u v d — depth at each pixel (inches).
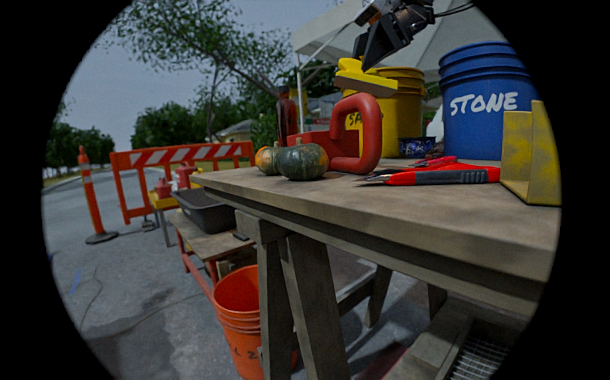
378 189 8.63
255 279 38.04
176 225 50.12
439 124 242.92
